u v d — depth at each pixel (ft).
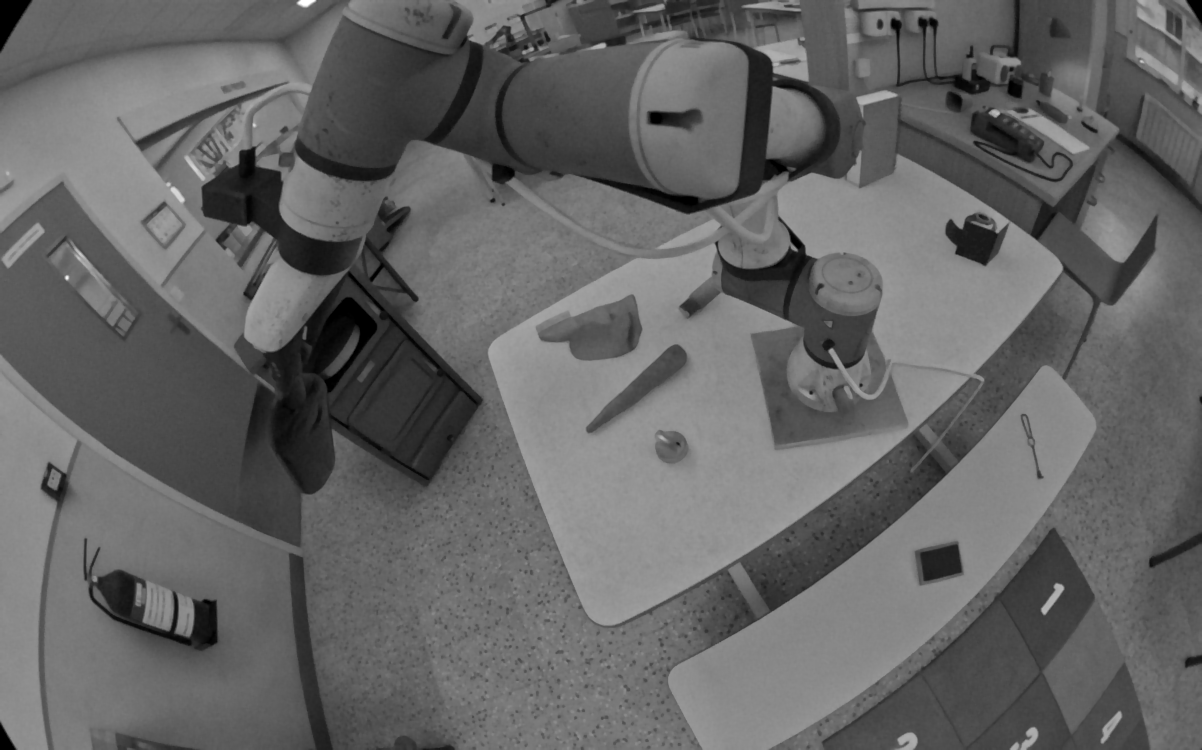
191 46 4.663
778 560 3.365
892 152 2.427
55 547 1.118
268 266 5.855
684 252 0.891
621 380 2.284
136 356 3.189
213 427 4.403
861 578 2.038
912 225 2.252
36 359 1.348
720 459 1.862
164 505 2.973
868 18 2.313
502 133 0.577
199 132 12.217
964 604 1.675
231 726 2.146
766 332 2.114
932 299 1.917
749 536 1.628
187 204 14.339
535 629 3.651
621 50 0.401
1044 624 1.924
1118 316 2.829
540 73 0.480
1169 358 2.052
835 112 0.695
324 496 5.557
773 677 1.898
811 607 2.056
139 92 3.029
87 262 2.326
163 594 2.134
